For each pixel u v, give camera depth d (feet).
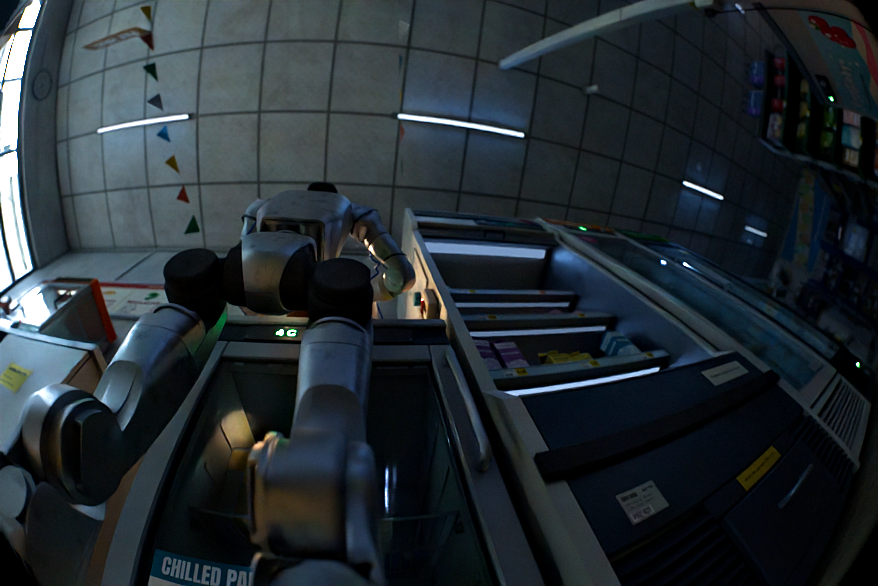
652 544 0.805
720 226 12.489
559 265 5.146
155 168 6.960
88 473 0.372
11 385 1.006
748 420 1.309
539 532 1.028
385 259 2.565
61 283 3.097
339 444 0.586
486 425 1.672
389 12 6.745
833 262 9.990
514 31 7.512
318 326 1.231
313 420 0.847
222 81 6.539
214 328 1.239
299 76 7.048
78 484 0.336
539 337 3.691
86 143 5.754
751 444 1.132
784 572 0.385
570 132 9.181
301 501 0.456
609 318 3.839
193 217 7.522
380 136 8.245
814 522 0.500
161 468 0.924
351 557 0.399
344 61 7.139
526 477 1.195
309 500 0.461
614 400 1.525
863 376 1.617
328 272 1.385
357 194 8.816
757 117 6.233
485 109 8.445
